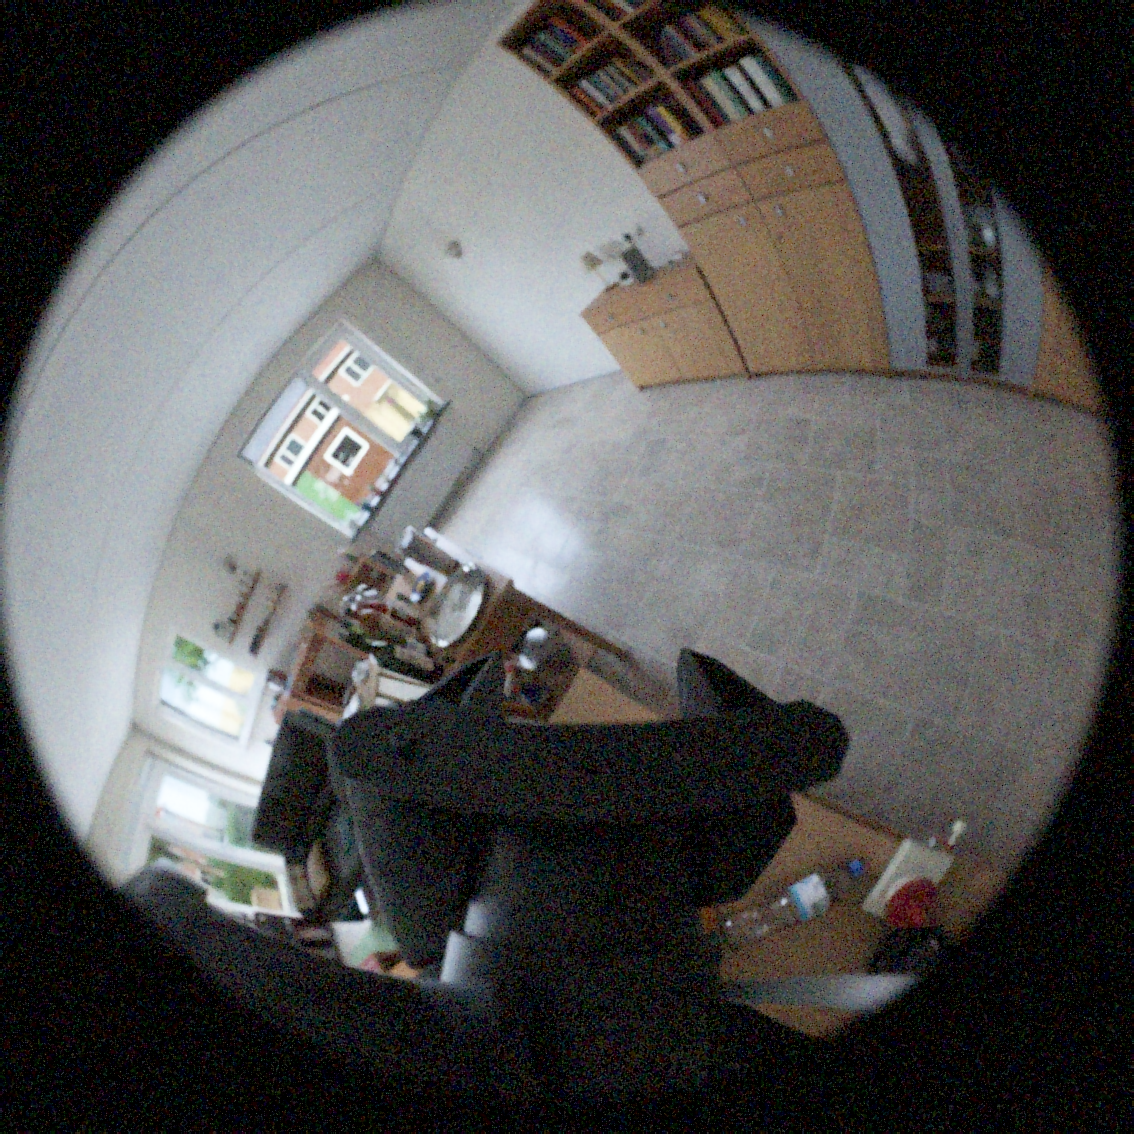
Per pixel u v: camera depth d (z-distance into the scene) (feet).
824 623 2.802
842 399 3.720
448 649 2.986
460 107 2.426
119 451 2.246
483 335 10.475
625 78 1.206
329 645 10.168
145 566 4.693
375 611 2.995
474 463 12.422
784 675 2.849
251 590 7.688
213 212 1.212
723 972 0.537
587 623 5.058
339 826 4.222
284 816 4.073
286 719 4.419
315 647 8.137
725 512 4.411
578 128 2.695
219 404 5.574
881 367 3.086
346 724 0.192
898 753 1.584
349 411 9.554
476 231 5.983
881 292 2.169
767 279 3.259
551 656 3.798
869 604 2.509
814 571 3.145
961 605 1.668
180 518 6.078
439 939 0.745
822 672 2.574
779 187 1.859
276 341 6.523
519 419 12.072
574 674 3.949
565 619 3.485
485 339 10.664
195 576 6.666
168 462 4.305
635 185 3.577
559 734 0.192
